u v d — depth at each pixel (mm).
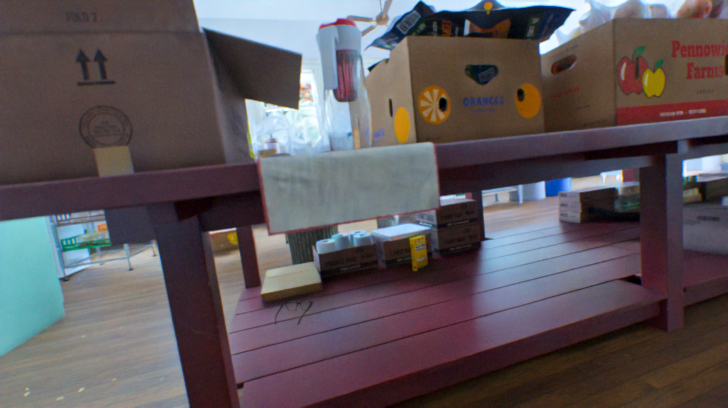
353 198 506
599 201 2429
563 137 626
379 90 884
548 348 1053
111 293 2556
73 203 407
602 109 837
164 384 1229
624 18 787
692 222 1537
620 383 959
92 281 3037
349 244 1997
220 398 741
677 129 717
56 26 459
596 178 7198
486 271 1605
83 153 481
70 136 475
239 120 746
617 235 1966
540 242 2011
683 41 840
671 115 854
